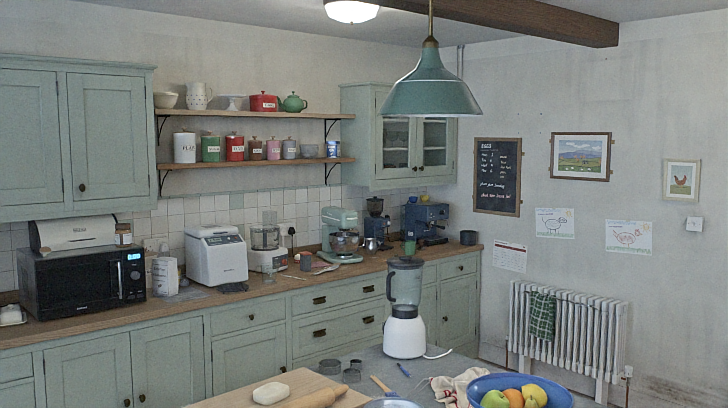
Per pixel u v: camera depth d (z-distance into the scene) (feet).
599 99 12.511
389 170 13.863
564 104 13.120
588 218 12.908
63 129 9.134
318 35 13.504
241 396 6.161
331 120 13.969
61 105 9.085
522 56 13.818
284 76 12.999
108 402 9.147
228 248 10.874
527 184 13.987
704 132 11.042
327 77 13.785
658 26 11.503
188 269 11.332
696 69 11.060
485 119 14.741
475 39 14.210
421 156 14.545
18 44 9.572
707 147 11.024
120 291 9.289
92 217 9.815
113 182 9.731
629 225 12.234
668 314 11.791
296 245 13.579
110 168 9.680
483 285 15.192
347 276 12.021
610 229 12.545
